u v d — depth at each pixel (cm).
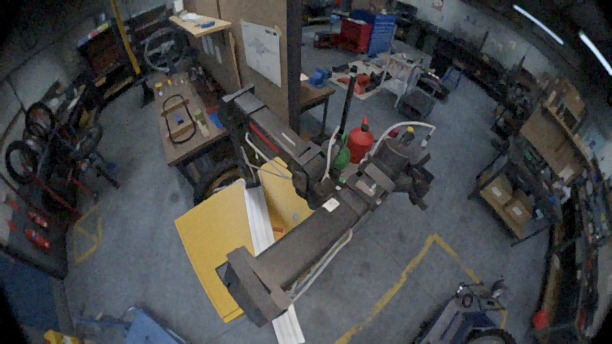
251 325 120.7
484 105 372.8
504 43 324.4
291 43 58.3
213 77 183.1
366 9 401.6
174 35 387.0
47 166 111.6
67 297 70.7
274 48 66.8
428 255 160.4
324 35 414.8
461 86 416.7
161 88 169.6
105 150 218.2
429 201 197.9
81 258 112.3
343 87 327.6
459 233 173.1
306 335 119.1
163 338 86.8
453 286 138.4
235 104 38.3
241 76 112.8
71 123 156.3
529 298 104.4
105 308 91.6
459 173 225.5
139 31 302.5
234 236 67.5
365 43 413.8
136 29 275.6
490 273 139.9
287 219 73.2
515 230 147.7
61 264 85.2
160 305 115.5
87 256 117.5
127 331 80.4
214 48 119.0
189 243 63.6
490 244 161.4
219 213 72.5
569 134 71.3
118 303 101.6
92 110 261.6
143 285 122.3
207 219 70.4
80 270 102.9
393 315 128.1
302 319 127.4
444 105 331.7
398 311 129.9
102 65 266.1
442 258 157.5
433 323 107.3
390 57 253.3
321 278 149.3
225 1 76.6
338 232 24.8
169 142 120.6
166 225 163.9
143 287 121.1
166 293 123.9
